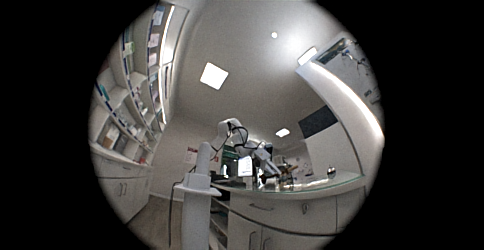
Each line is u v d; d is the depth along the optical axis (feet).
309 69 2.951
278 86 6.982
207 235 0.674
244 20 2.887
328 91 2.056
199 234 0.605
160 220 1.852
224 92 7.967
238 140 1.714
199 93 8.012
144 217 1.354
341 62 1.255
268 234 0.606
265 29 3.260
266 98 8.302
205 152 1.491
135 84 1.431
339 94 1.639
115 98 0.887
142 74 1.667
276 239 0.482
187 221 0.688
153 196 4.141
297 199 0.626
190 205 0.850
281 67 5.447
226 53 4.929
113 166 0.688
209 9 2.121
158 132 5.249
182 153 8.312
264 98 8.326
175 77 5.458
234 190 1.590
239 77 6.617
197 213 0.806
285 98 8.016
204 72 6.153
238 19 2.844
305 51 3.822
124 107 1.631
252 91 7.744
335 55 1.422
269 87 7.200
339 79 1.478
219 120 11.708
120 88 1.026
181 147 8.542
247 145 1.677
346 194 0.244
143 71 1.600
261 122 11.711
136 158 3.081
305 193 0.592
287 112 9.710
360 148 0.812
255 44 4.265
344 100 1.464
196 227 0.662
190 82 6.880
